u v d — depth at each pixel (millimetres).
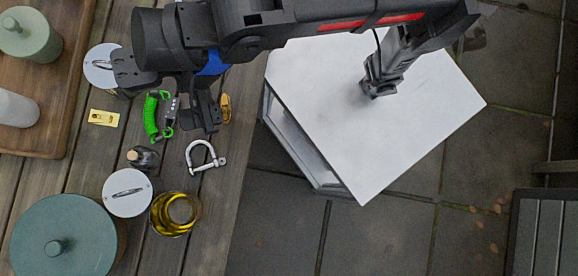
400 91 838
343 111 820
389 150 821
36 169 655
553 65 1602
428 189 1490
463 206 1502
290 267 1404
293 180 1439
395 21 392
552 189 1308
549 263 1251
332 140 810
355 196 803
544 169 1467
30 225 574
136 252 658
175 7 343
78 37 652
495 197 1514
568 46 1619
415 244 1462
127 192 569
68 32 678
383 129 825
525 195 1433
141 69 362
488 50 1579
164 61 355
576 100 1596
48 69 668
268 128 1450
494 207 1506
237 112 702
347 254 1431
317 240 1424
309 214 1431
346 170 807
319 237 1426
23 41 602
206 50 377
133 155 576
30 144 652
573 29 1630
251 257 1393
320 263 1420
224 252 673
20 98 609
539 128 1565
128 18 699
